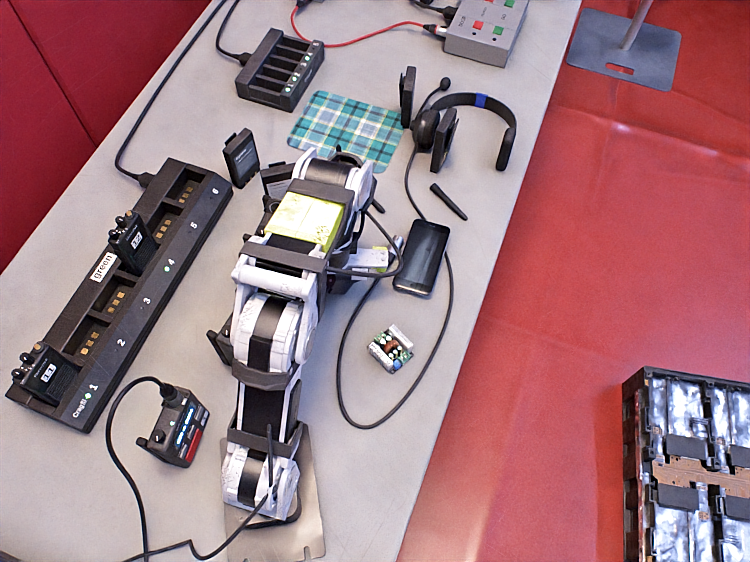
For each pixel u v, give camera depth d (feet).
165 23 4.808
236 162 3.298
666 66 7.395
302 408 2.901
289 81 3.706
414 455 2.804
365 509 2.690
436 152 3.387
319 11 4.228
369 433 2.849
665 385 5.026
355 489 2.729
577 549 4.835
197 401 2.657
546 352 5.627
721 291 5.953
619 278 6.007
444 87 3.828
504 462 5.151
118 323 2.910
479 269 3.272
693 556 4.399
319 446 2.817
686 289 5.959
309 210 2.113
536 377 5.512
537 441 5.239
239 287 1.952
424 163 3.607
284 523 2.629
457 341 3.074
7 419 2.854
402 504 2.702
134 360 3.002
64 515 2.658
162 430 2.467
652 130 6.925
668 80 7.282
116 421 2.858
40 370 2.526
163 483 2.729
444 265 3.281
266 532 2.611
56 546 2.598
